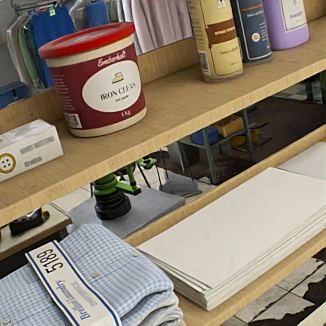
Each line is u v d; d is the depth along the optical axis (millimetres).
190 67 945
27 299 733
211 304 790
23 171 641
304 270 3017
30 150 640
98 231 829
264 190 1015
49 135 649
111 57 661
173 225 1004
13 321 696
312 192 962
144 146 642
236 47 800
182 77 890
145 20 3252
